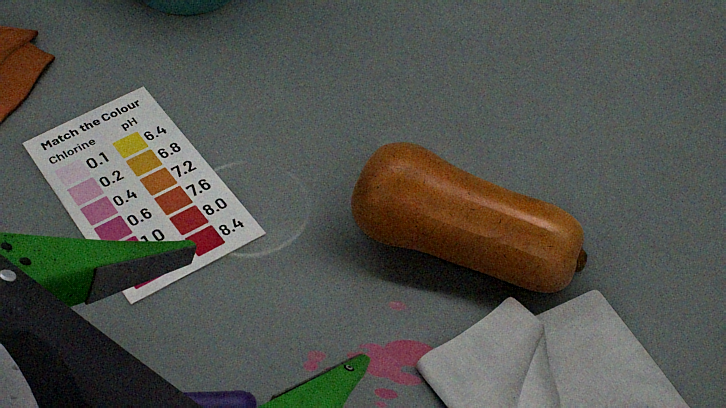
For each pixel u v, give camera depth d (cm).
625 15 78.0
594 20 77.3
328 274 61.4
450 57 73.8
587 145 69.0
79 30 74.1
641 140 69.6
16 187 64.5
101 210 63.5
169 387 32.4
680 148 69.3
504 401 56.2
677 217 65.4
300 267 61.7
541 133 69.5
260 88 70.9
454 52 74.1
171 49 73.1
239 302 59.9
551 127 69.9
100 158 66.2
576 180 67.0
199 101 69.9
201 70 71.8
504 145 68.6
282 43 73.9
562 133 69.6
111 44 73.3
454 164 67.3
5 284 33.9
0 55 71.1
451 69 73.0
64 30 74.1
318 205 64.7
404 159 59.4
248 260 61.8
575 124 70.2
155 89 70.5
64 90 70.2
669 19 78.0
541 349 57.1
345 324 59.3
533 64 73.8
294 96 70.6
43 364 29.7
